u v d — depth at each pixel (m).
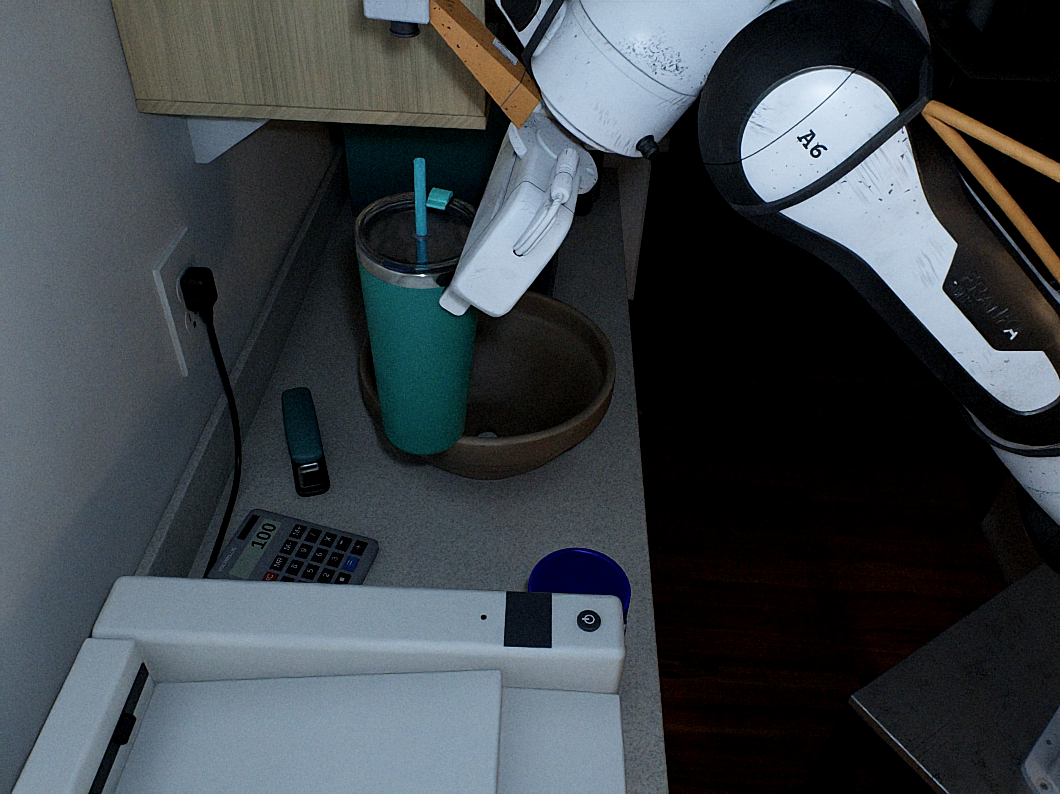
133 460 0.778
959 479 2.302
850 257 0.391
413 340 0.600
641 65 0.446
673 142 3.843
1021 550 1.988
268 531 0.907
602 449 1.044
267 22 0.697
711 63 0.456
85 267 0.679
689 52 0.445
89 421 0.698
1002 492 2.081
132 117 0.743
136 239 0.762
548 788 0.566
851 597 1.999
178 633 0.597
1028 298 0.387
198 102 0.743
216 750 0.582
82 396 0.685
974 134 0.328
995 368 0.410
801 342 2.743
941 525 2.176
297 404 1.008
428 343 0.603
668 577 2.025
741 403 2.508
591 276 1.334
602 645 0.600
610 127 0.471
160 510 0.840
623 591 0.717
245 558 0.879
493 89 0.498
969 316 0.395
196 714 0.604
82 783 0.527
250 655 0.604
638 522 0.958
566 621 0.614
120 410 0.749
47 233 0.625
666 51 0.443
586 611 0.617
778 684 1.822
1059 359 0.401
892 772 1.470
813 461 2.335
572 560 0.740
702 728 1.742
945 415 2.498
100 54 0.685
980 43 2.513
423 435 0.678
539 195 0.465
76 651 0.696
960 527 2.173
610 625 0.613
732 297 2.924
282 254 1.190
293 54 0.712
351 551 0.894
